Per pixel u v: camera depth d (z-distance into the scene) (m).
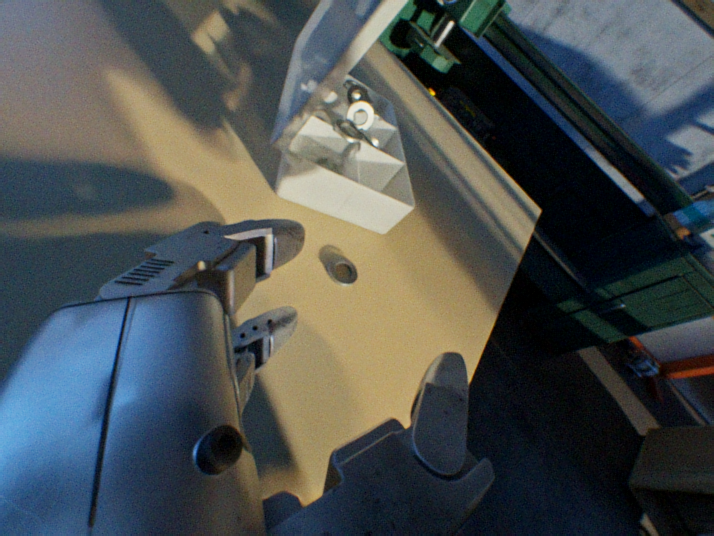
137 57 0.257
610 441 1.728
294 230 0.138
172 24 0.310
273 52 0.396
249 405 0.160
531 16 2.338
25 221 0.151
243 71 0.333
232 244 0.099
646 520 1.516
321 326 0.209
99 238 0.165
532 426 1.444
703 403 2.940
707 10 1.829
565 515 1.255
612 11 2.073
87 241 0.161
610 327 1.605
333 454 0.069
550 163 2.041
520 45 1.772
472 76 2.110
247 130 0.282
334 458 0.068
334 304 0.226
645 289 1.439
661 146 2.199
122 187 0.188
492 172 0.631
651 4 1.958
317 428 0.172
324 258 0.246
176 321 0.056
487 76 2.055
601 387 2.020
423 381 0.097
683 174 2.190
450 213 0.417
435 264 0.328
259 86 0.334
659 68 2.050
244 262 0.097
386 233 0.311
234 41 0.358
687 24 1.904
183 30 0.314
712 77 1.930
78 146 0.187
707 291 1.307
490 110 2.130
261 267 0.128
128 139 0.209
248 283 0.105
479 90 2.120
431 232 0.361
